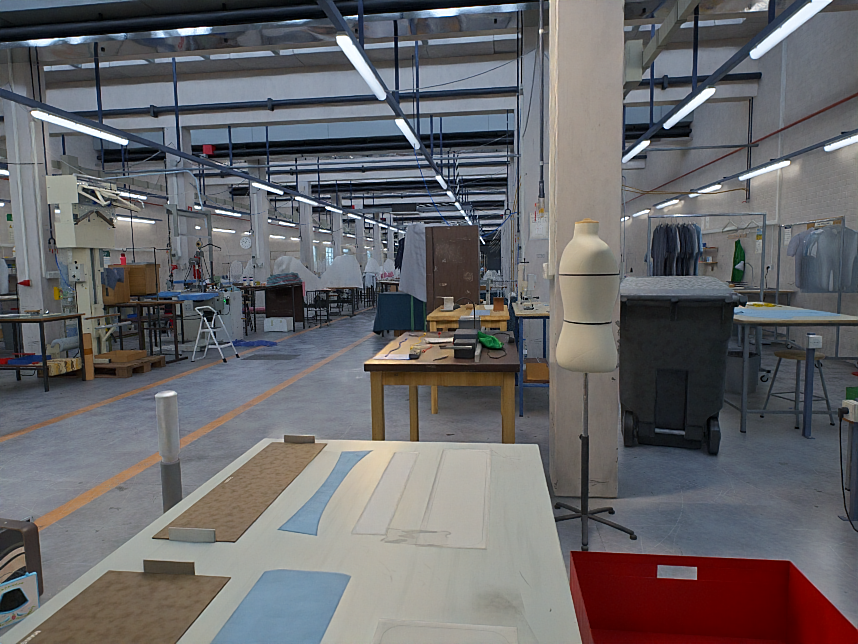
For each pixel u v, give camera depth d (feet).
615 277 8.253
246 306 37.856
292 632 2.244
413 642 2.172
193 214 31.002
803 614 4.113
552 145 9.831
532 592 2.489
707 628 4.434
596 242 8.185
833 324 13.396
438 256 19.790
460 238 19.635
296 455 4.320
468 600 2.438
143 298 33.630
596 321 8.342
